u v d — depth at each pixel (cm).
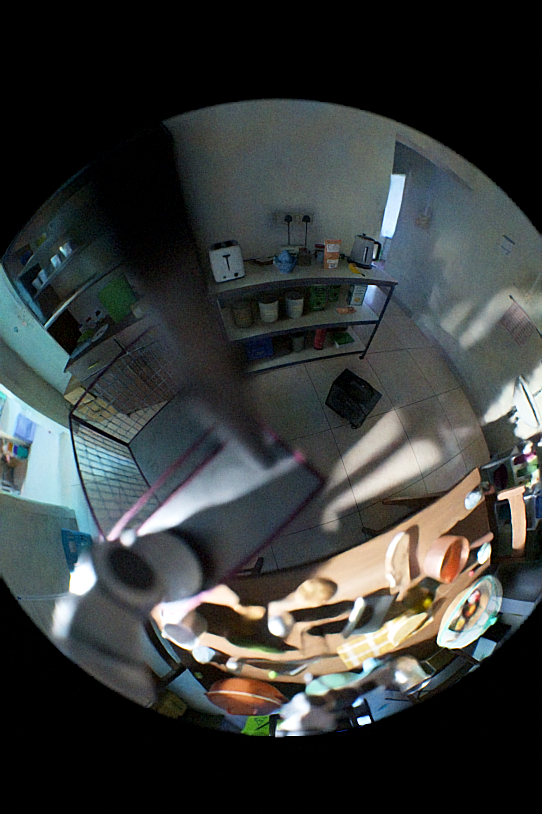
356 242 73.0
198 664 16.4
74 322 66.7
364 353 148.3
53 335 48.3
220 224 64.1
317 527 102.9
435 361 157.4
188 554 24.0
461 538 27.6
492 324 76.5
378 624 24.0
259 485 34.5
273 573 35.2
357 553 36.0
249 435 16.8
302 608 30.1
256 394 143.2
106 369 46.5
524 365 52.9
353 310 111.3
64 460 119.7
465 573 24.9
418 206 67.0
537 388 41.9
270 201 55.9
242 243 80.2
